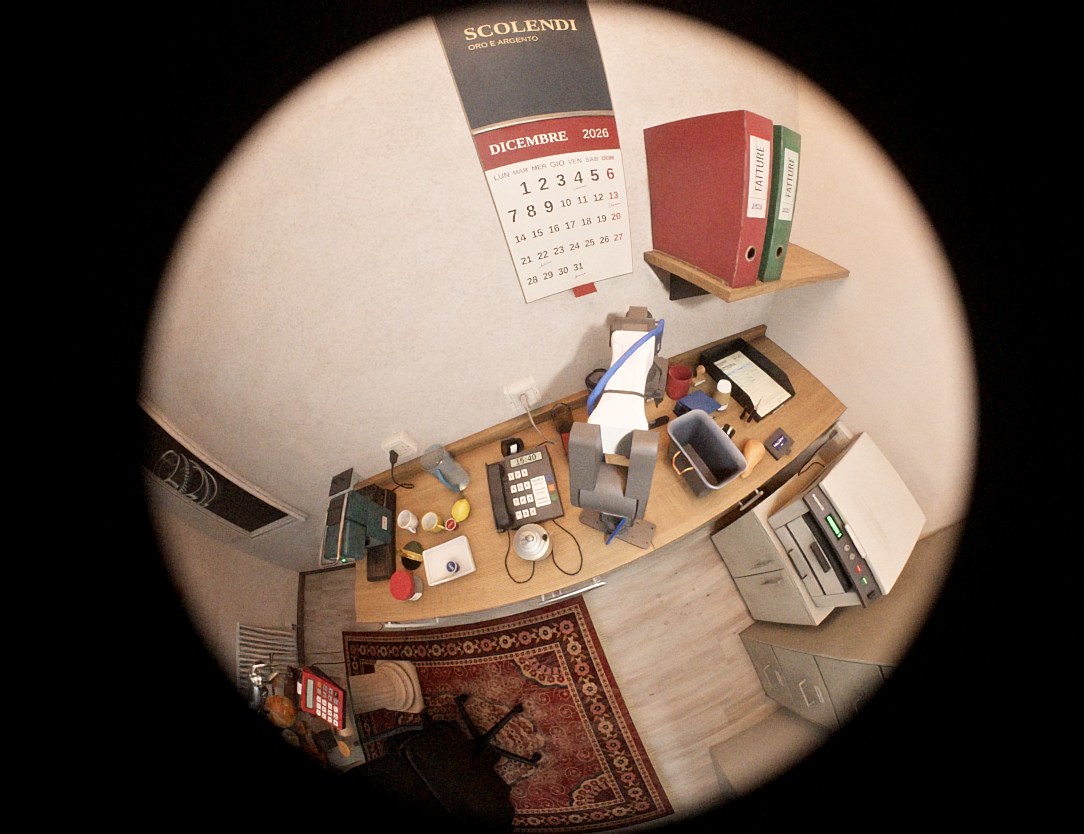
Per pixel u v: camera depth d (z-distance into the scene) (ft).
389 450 2.306
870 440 1.472
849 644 0.719
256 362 1.174
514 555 1.977
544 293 1.846
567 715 2.422
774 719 1.225
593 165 1.177
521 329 2.043
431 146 0.834
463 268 1.518
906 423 1.074
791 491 2.427
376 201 0.953
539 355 2.298
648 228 1.642
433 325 1.745
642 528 1.874
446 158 0.927
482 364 2.166
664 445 2.339
